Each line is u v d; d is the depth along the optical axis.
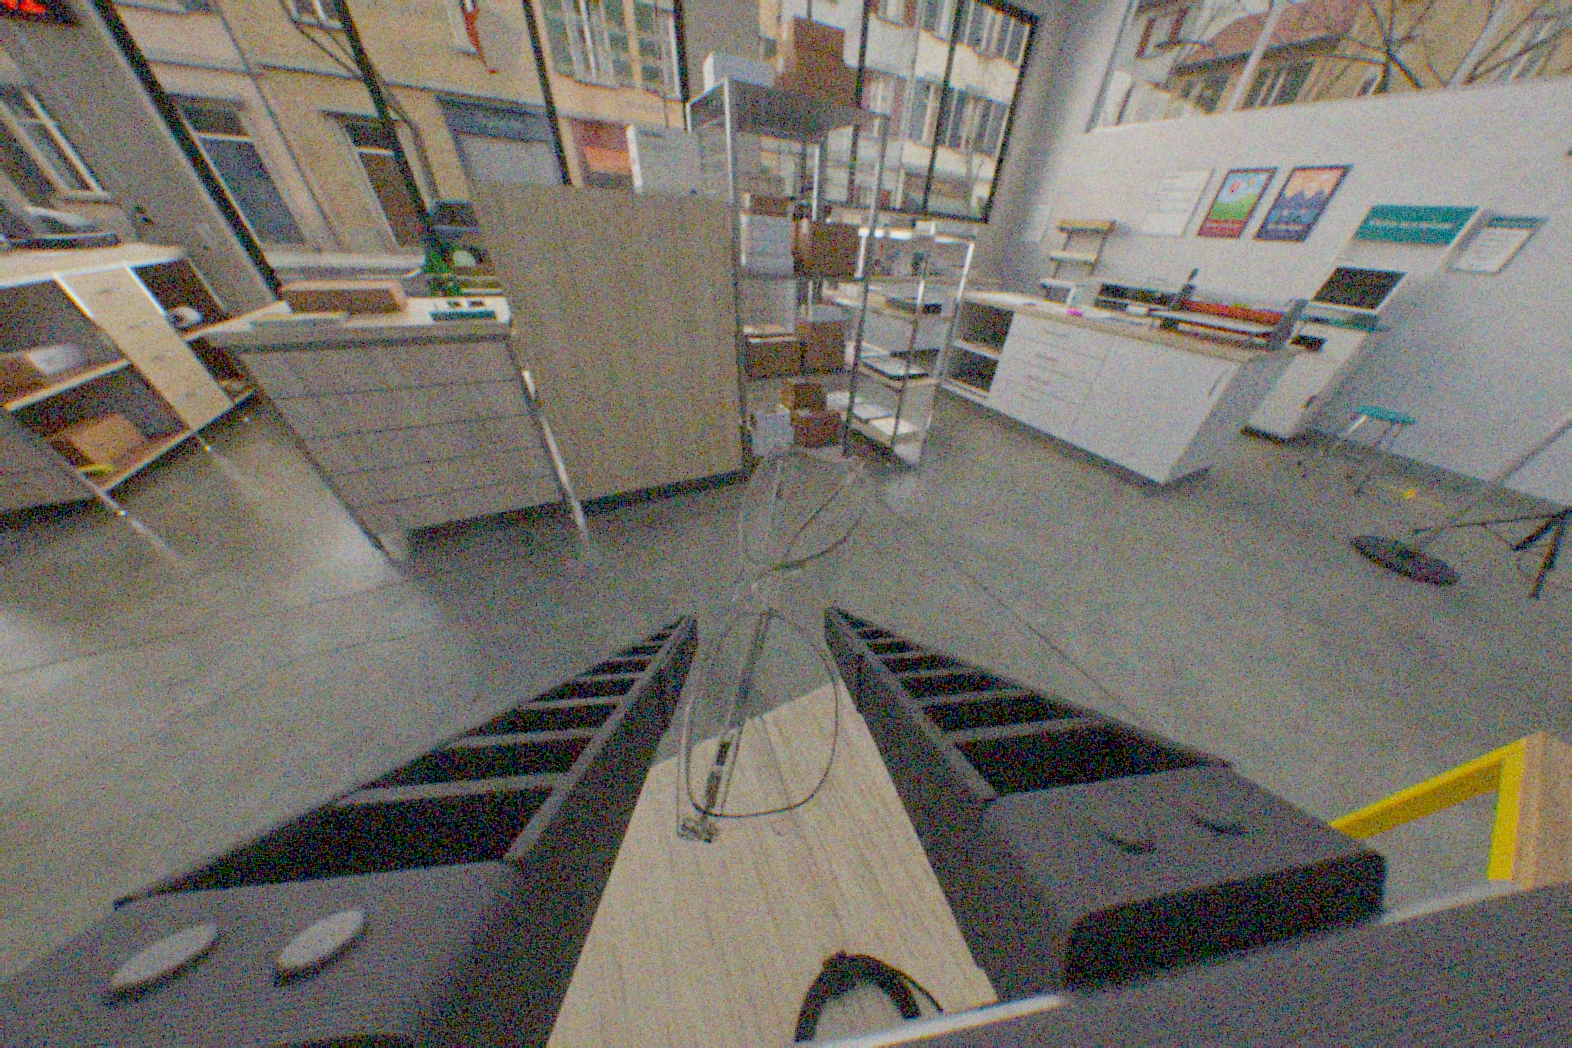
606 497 2.057
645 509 2.132
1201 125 3.740
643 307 1.677
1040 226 5.203
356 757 1.096
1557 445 2.645
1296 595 1.901
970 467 2.773
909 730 0.060
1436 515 2.652
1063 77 4.579
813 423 2.459
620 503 2.112
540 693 0.069
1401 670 1.569
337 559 1.693
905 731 0.062
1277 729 1.337
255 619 1.426
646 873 0.222
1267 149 3.435
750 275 1.822
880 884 0.225
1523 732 1.371
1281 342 2.276
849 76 1.743
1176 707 1.384
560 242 1.442
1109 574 1.943
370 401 1.439
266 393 1.305
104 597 1.451
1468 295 2.800
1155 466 2.553
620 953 0.196
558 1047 0.172
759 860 0.230
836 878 0.226
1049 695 0.063
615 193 1.440
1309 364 3.233
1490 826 1.121
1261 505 2.604
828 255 1.930
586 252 1.492
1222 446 2.745
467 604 1.550
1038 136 4.960
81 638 1.312
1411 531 2.458
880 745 0.076
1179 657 1.561
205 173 2.498
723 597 1.668
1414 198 2.889
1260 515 2.498
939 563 1.930
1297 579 2.001
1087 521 2.314
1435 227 2.812
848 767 0.274
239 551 1.690
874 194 1.872
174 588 1.509
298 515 1.906
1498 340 2.742
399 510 1.666
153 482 2.038
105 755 1.047
